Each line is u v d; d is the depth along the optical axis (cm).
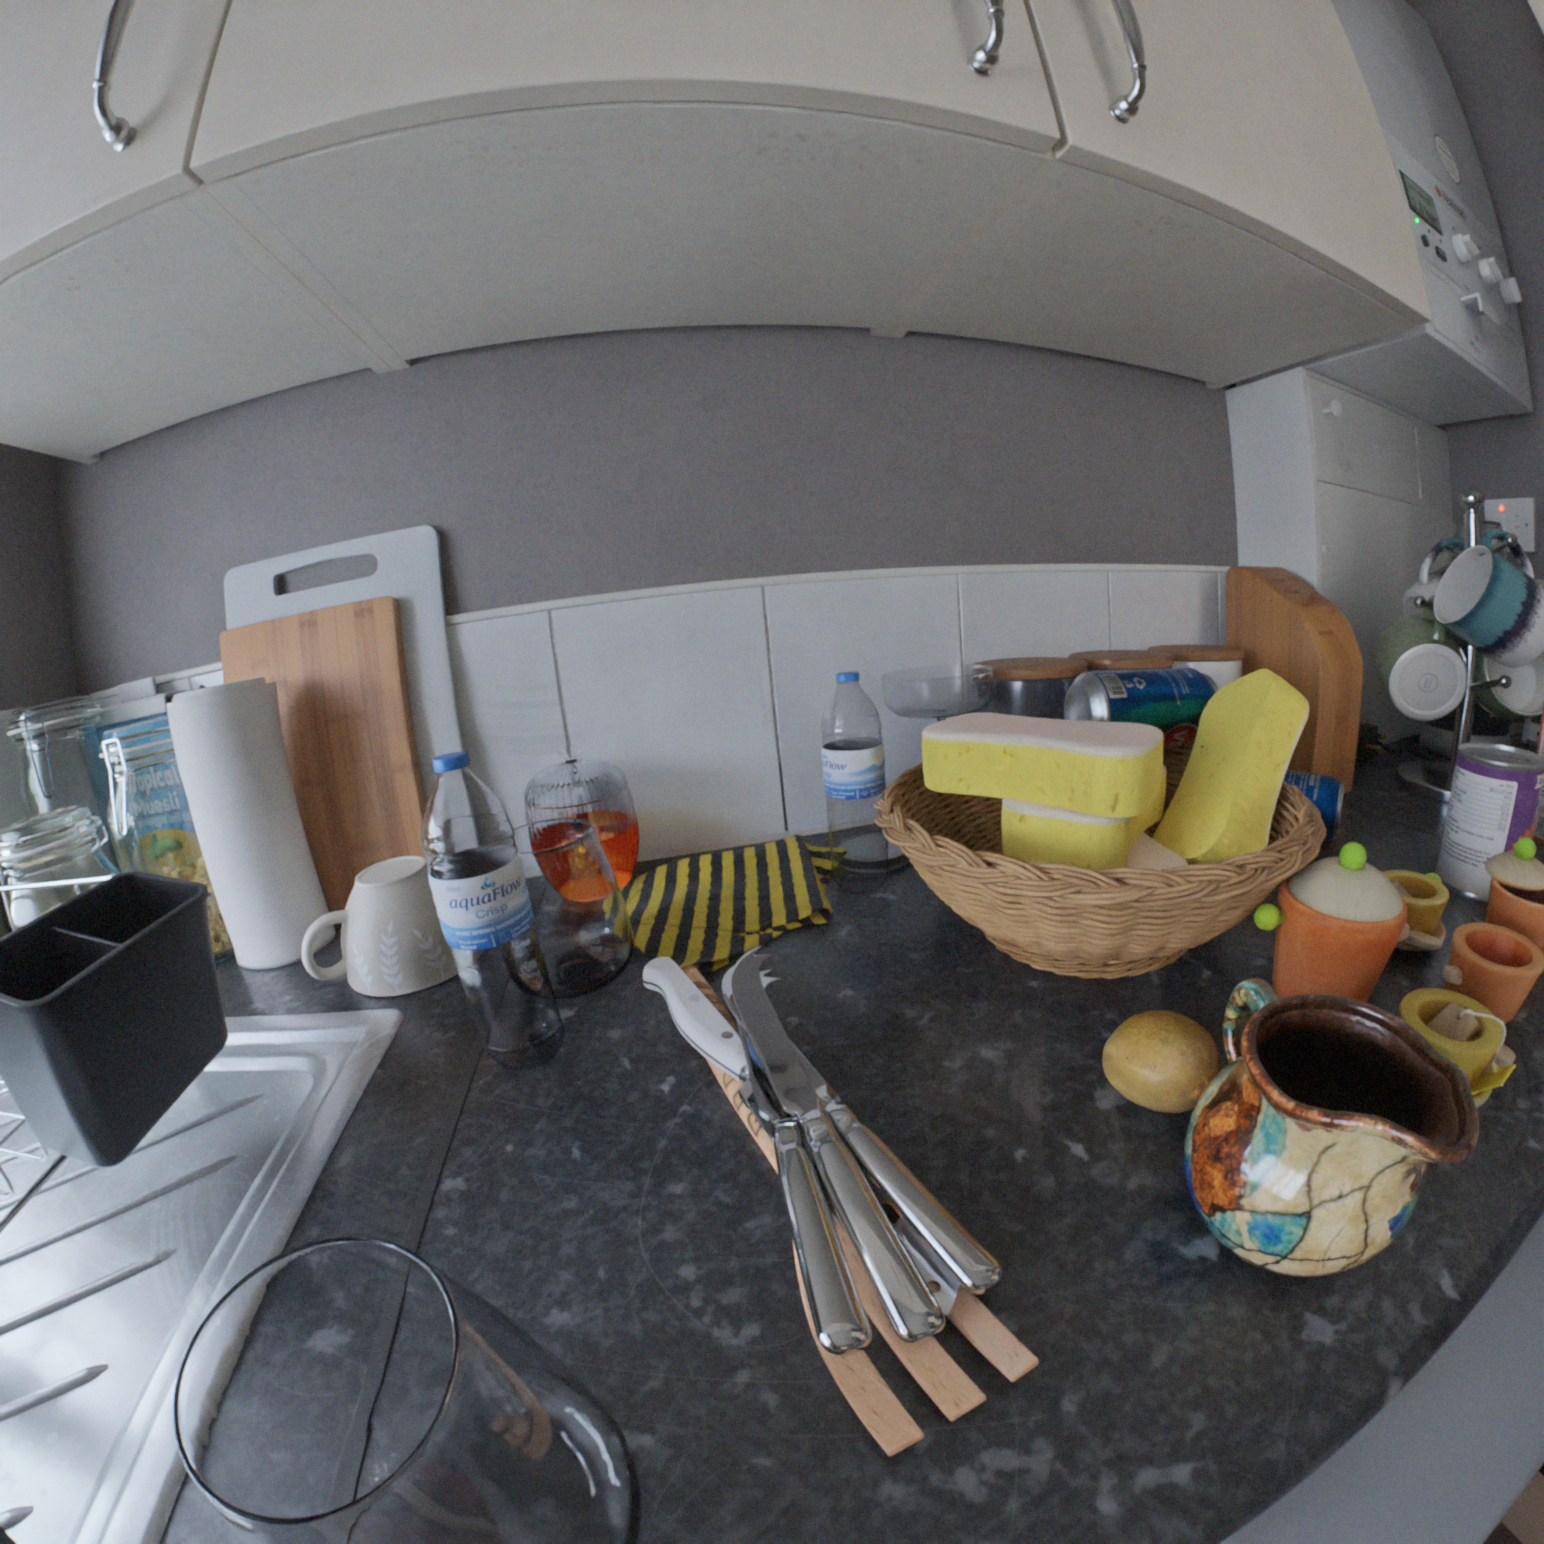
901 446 58.1
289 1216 17.4
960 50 22.2
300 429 43.4
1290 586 58.2
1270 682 33.6
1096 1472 9.4
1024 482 62.0
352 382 43.9
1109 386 62.1
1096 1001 31.4
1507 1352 9.0
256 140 15.2
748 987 30.4
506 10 16.6
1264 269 35.2
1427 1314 9.7
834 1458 11.1
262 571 44.5
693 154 26.1
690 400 52.5
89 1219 13.8
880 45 21.4
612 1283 17.3
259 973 37.6
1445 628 45.6
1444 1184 13.8
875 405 56.6
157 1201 16.6
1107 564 65.6
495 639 52.1
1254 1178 13.3
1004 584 63.0
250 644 43.7
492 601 52.0
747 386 53.4
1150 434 64.7
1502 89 29.1
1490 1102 16.0
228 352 31.5
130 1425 6.6
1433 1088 11.7
